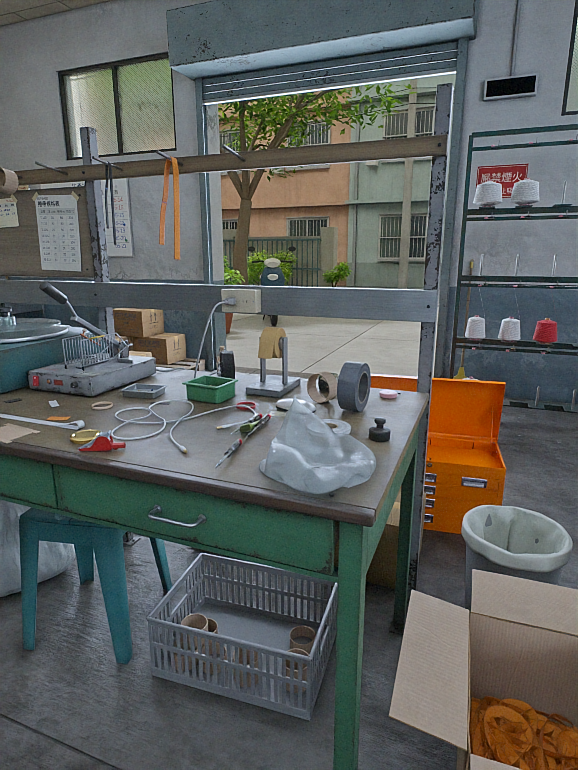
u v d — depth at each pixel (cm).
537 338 330.0
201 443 107.7
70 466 101.2
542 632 123.0
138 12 462.2
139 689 141.2
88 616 169.5
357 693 91.4
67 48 498.9
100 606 174.3
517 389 416.8
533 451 307.6
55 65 508.7
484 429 236.6
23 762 121.1
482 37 367.9
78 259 184.9
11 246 196.4
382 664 149.4
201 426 118.2
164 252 513.0
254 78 432.9
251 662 132.9
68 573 192.2
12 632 162.5
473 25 346.1
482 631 128.4
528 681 127.5
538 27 354.1
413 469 146.5
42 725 130.5
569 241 377.9
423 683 104.8
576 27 347.9
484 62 371.1
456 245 408.0
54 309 587.6
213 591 181.8
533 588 133.5
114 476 99.4
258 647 130.4
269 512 87.4
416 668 108.2
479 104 378.6
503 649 127.6
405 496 153.4
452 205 395.8
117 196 516.3
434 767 119.6
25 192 187.3
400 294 142.7
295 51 389.9
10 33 519.7
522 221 386.4
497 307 407.6
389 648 155.4
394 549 178.6
